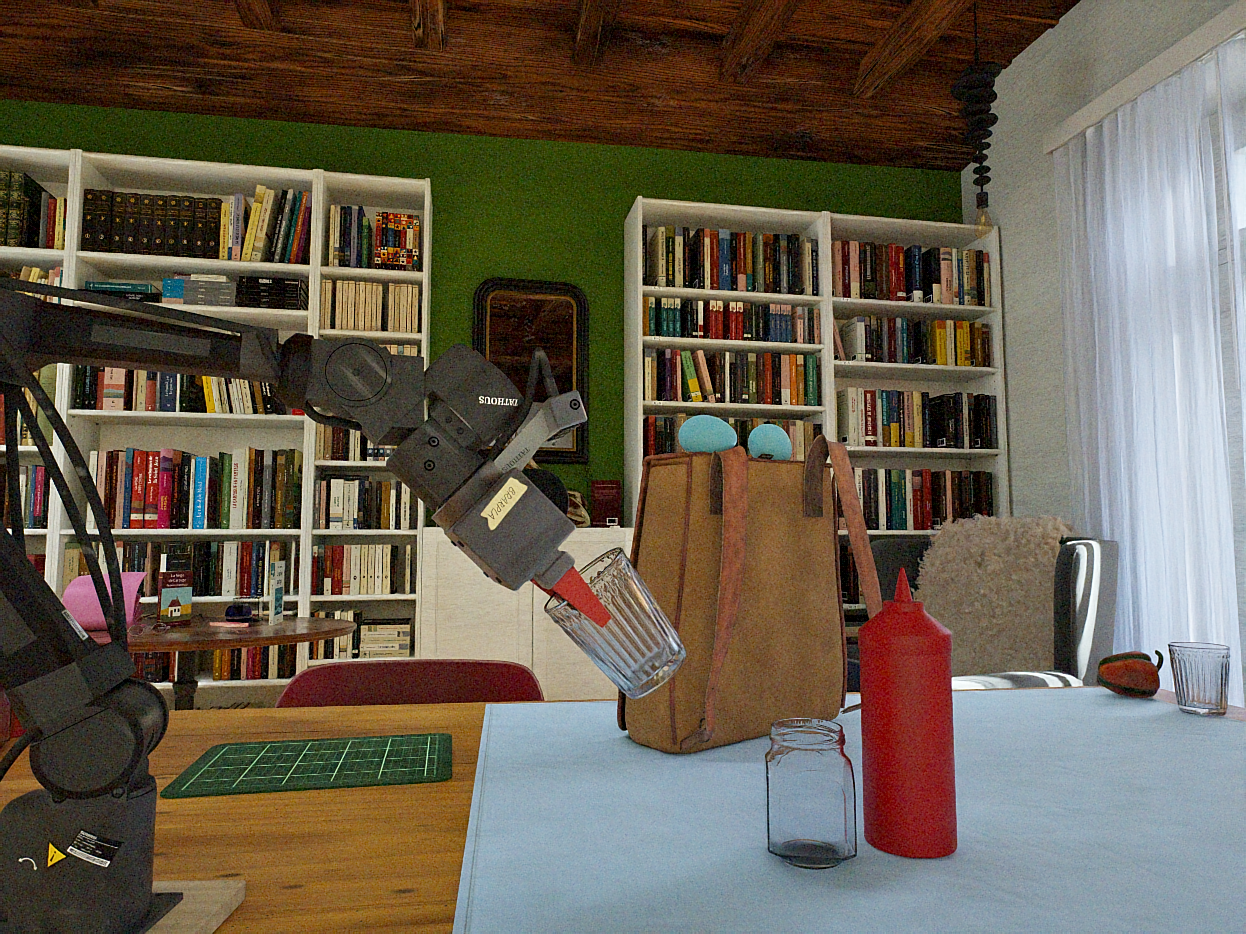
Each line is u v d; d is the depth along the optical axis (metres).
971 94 2.946
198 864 0.674
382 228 3.040
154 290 2.894
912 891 0.620
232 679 2.821
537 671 2.975
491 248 3.377
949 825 0.690
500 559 0.570
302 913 0.587
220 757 0.988
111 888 0.518
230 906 0.581
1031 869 0.661
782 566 1.127
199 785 0.877
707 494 1.047
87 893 0.510
